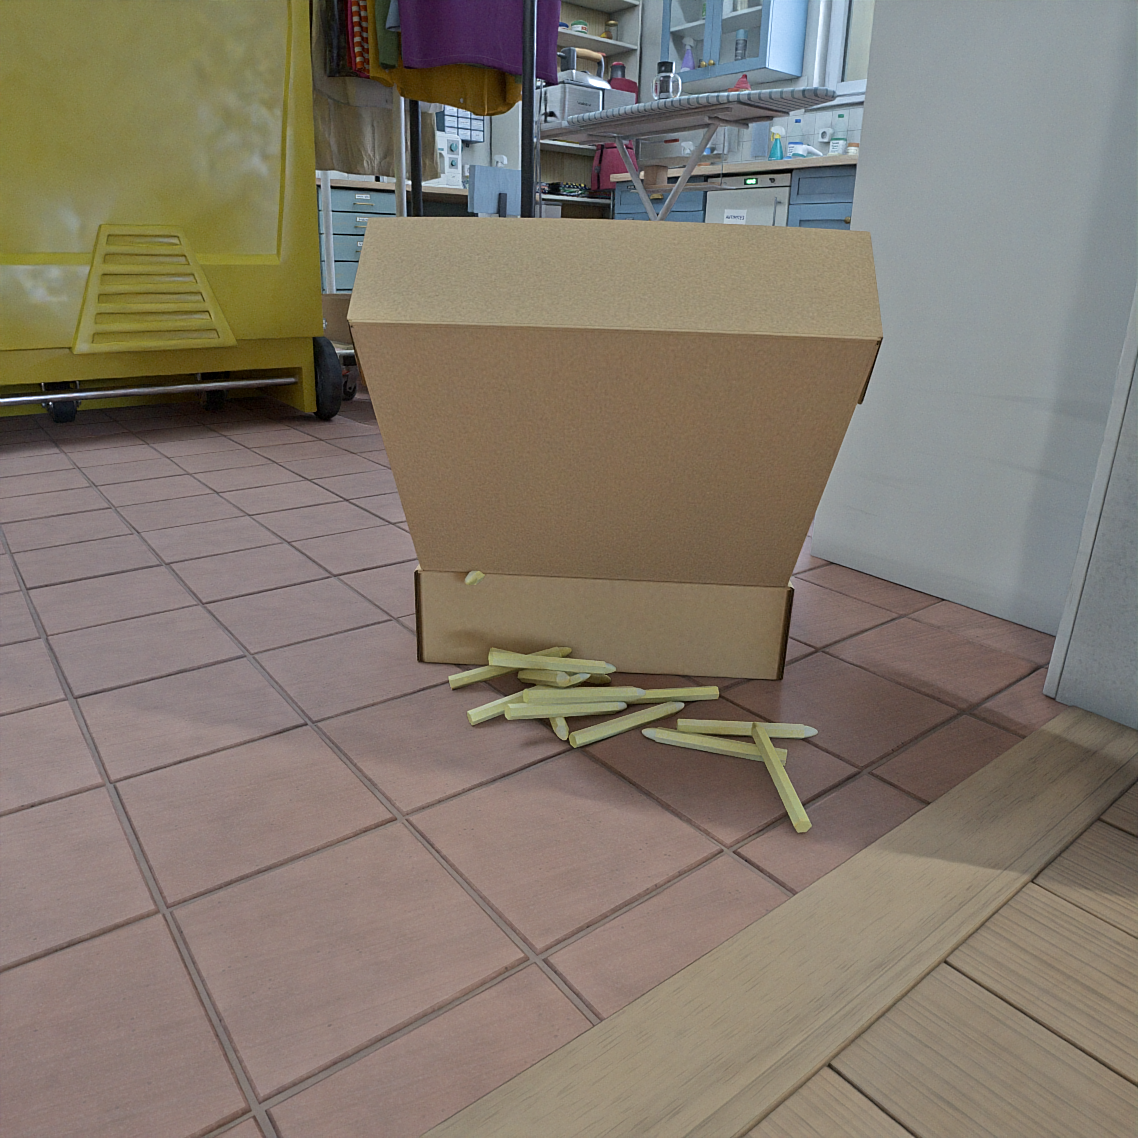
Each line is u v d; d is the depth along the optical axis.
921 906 0.525
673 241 0.569
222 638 0.880
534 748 0.698
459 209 5.180
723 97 2.533
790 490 0.668
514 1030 0.437
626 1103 0.394
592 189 5.313
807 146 4.028
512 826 0.600
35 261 1.597
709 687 0.779
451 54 1.921
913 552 1.060
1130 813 0.624
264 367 1.948
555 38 2.068
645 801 0.631
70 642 0.859
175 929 0.498
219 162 1.747
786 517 0.698
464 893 0.533
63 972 0.458
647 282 0.556
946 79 0.909
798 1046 0.426
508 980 0.469
